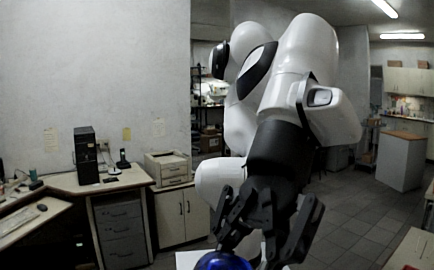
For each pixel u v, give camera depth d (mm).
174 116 2699
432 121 4483
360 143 5026
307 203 223
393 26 4183
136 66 2407
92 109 2222
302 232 212
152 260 2132
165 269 2080
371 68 6217
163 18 2482
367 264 1915
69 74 2051
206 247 2451
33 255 1894
